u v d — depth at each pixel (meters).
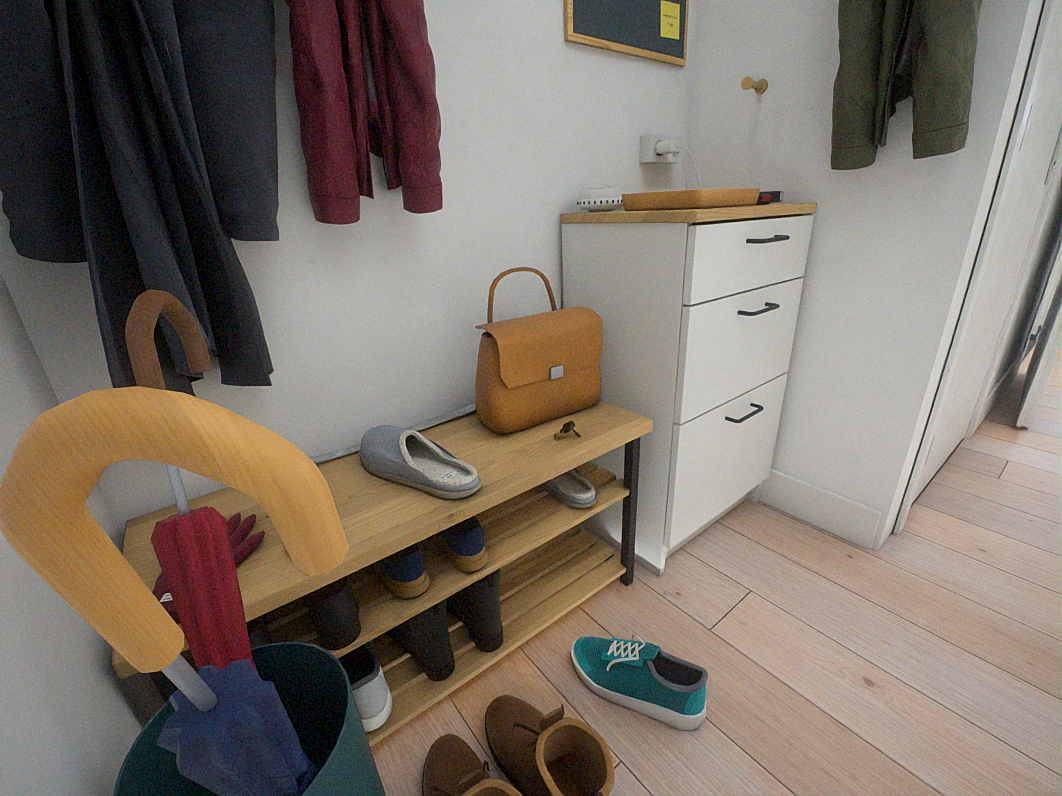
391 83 0.722
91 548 0.165
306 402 0.885
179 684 0.237
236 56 0.600
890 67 0.864
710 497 1.191
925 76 0.787
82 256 0.581
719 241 0.900
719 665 0.946
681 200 0.877
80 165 0.523
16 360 0.554
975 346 1.315
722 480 1.206
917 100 0.820
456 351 1.058
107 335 0.567
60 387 0.659
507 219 1.042
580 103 1.073
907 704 0.843
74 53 0.517
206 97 0.594
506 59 0.934
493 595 0.892
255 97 0.627
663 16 1.129
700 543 1.292
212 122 0.603
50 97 0.485
